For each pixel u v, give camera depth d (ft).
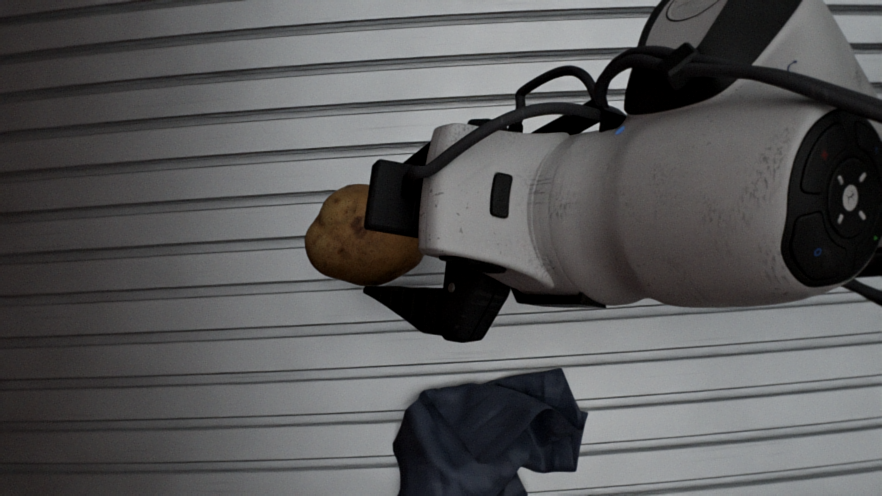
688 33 1.190
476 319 1.590
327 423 2.337
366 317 2.346
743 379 2.314
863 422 2.335
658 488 2.331
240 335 2.387
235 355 2.343
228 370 2.340
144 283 2.364
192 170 2.390
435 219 1.271
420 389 2.327
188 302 2.358
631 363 2.324
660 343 2.327
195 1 2.475
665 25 1.255
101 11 2.479
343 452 2.315
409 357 2.335
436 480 2.131
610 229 1.177
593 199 1.213
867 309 2.325
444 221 1.269
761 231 0.990
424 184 1.304
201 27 2.427
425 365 2.372
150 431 2.328
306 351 2.341
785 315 2.328
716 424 2.305
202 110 2.405
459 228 1.274
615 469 2.299
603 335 2.332
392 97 2.399
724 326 2.328
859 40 2.394
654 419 2.309
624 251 1.162
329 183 2.380
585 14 2.452
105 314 2.359
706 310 2.372
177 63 2.419
